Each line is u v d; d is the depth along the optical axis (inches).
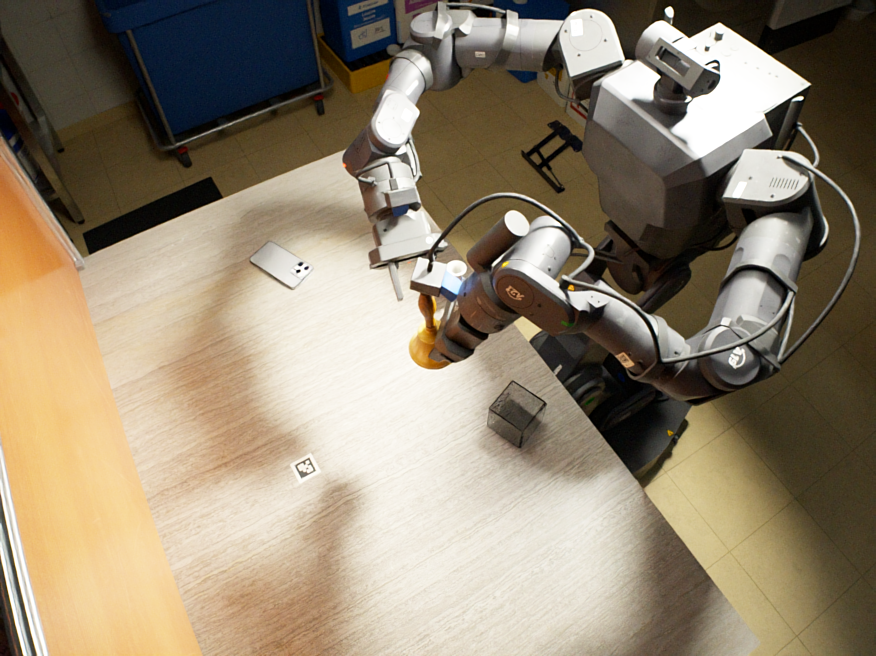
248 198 62.61
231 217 61.16
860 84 124.31
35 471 28.20
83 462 35.56
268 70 105.34
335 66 122.33
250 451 47.40
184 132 115.29
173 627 36.55
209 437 48.04
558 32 41.07
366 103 119.00
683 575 41.90
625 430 73.53
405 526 44.17
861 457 77.76
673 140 35.60
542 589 41.62
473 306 33.06
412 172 40.91
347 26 113.35
